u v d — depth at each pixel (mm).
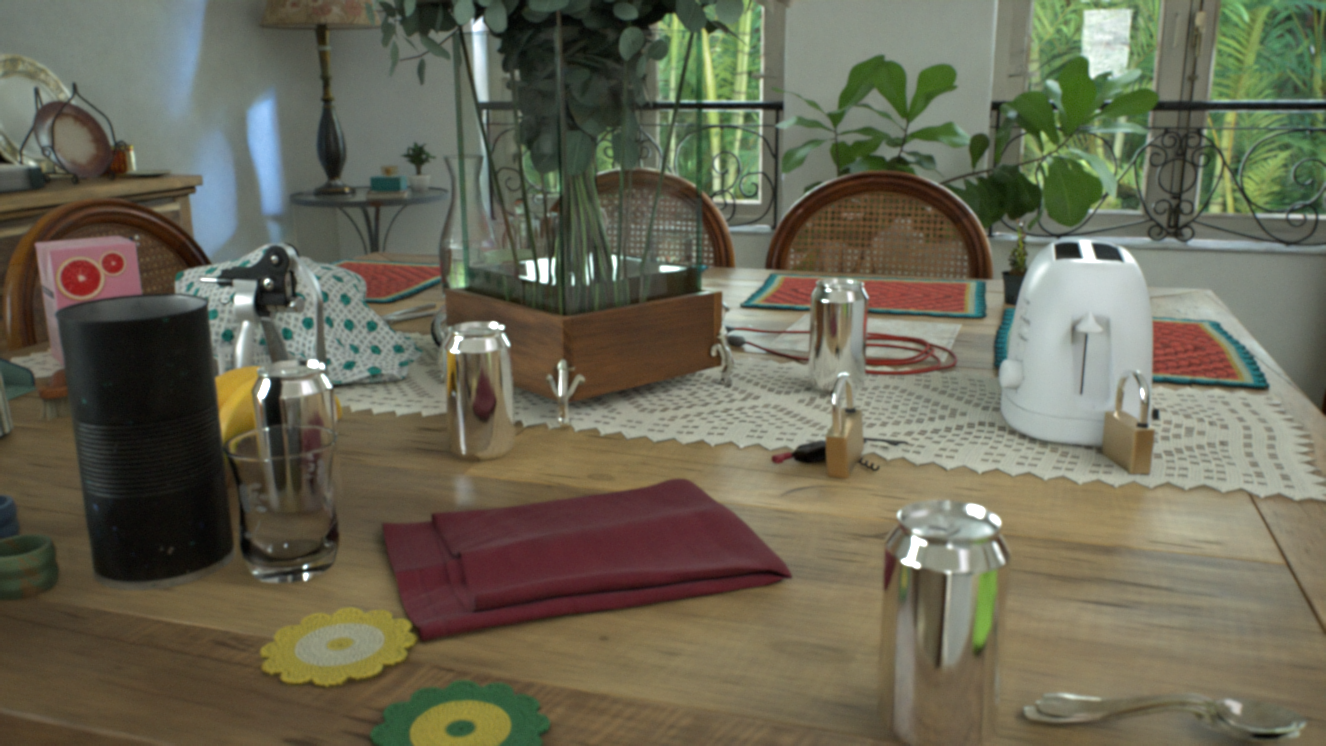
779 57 3971
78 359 762
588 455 1080
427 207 4402
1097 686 666
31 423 1196
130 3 3412
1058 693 635
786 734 618
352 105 4395
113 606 776
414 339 1561
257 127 4024
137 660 702
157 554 797
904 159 3470
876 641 721
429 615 750
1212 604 768
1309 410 1209
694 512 880
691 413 1206
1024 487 988
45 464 1067
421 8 1198
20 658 705
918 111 3417
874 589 794
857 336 1251
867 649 711
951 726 584
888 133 3794
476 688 658
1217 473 1013
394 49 1148
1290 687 663
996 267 3792
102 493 785
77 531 907
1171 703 612
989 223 3385
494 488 996
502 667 692
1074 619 748
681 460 1064
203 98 3747
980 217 3385
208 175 3797
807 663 694
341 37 4338
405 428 1170
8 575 778
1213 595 781
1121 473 1014
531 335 1191
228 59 3852
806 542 875
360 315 1427
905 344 1518
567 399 1156
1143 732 619
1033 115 3234
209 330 813
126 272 1427
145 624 749
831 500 961
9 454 1096
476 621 729
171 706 650
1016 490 981
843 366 1254
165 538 796
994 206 3321
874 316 1704
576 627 742
